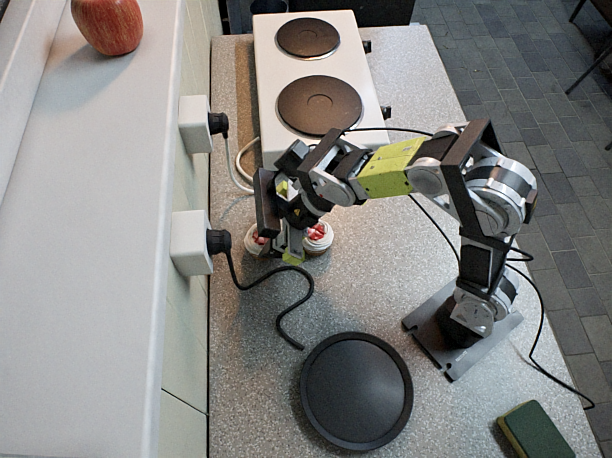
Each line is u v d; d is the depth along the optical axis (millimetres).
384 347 684
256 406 653
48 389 309
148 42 514
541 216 1885
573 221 1870
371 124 856
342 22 1028
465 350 691
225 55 1075
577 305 1669
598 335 1608
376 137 838
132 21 472
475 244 508
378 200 852
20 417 299
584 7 2714
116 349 325
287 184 756
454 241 805
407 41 1112
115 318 337
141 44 512
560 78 2356
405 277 766
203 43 991
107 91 470
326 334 712
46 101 461
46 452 288
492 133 459
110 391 309
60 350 324
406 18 1836
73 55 501
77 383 312
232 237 805
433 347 693
